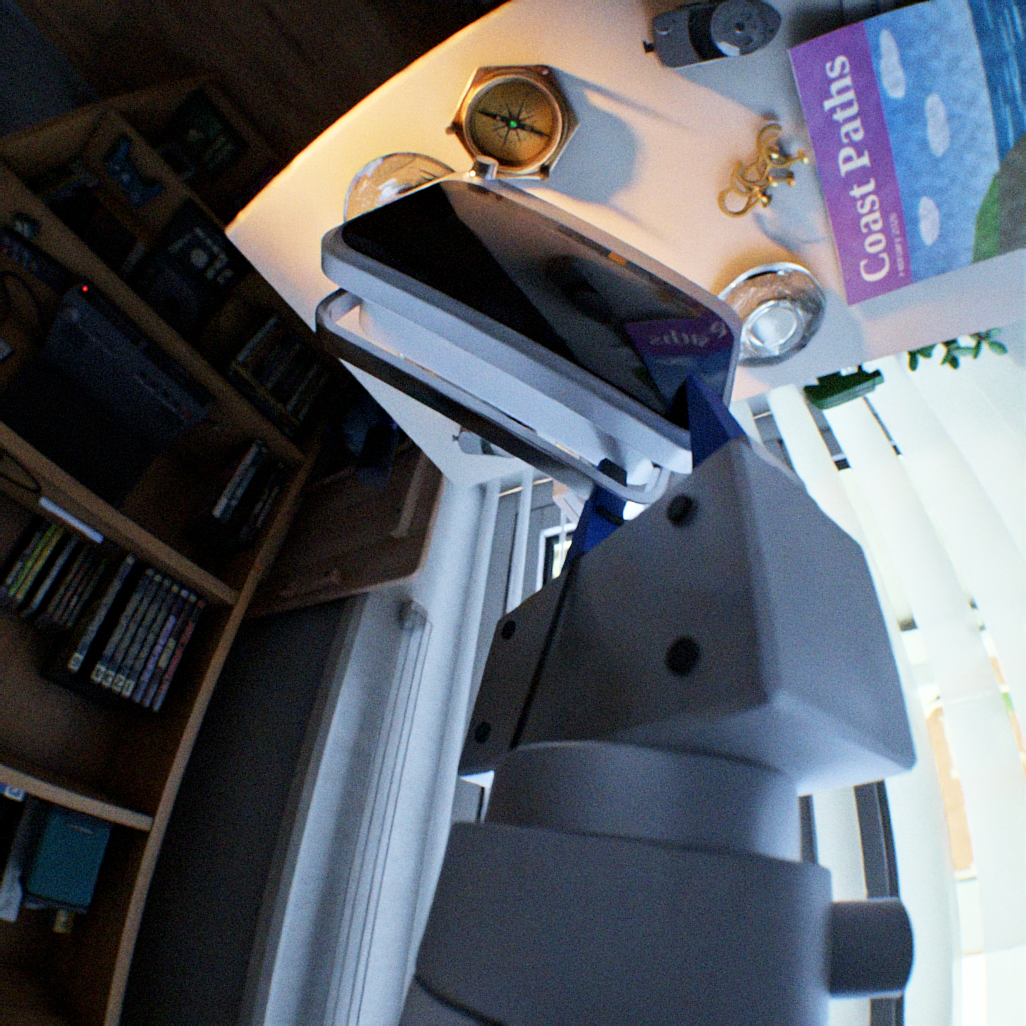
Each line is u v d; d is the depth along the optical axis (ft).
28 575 1.660
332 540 2.711
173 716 1.951
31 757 1.737
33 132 1.407
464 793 2.327
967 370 1.742
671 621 0.248
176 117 2.605
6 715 1.689
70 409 2.195
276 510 2.631
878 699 0.210
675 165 0.894
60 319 1.858
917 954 0.838
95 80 2.423
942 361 1.421
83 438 2.259
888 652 0.246
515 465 1.757
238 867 1.736
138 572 2.009
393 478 2.743
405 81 0.803
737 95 0.741
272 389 2.862
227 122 2.734
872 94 0.634
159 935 1.702
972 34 0.442
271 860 1.675
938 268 0.897
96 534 1.795
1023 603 1.097
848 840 1.068
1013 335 1.560
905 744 0.205
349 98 2.833
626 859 0.179
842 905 0.201
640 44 0.696
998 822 0.878
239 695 2.499
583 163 0.924
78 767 1.935
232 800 2.013
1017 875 0.742
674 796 0.208
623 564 0.326
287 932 1.425
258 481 2.827
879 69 0.586
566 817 0.219
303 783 1.775
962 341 1.743
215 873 1.780
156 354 2.131
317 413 3.183
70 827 1.321
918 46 0.517
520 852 0.200
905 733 0.211
